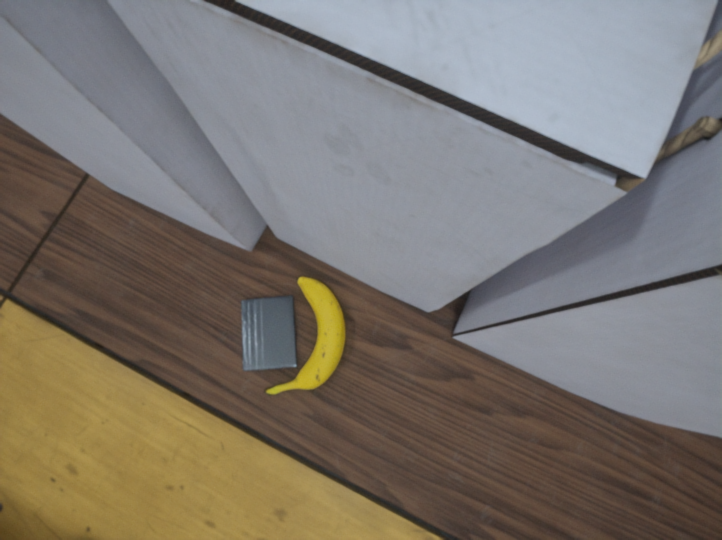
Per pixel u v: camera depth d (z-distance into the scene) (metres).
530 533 0.478
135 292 0.547
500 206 0.184
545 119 0.131
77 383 0.521
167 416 0.511
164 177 0.326
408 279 0.402
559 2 0.141
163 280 0.550
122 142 0.277
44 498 0.490
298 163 0.259
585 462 0.495
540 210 0.171
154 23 0.182
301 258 0.555
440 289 0.378
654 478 0.490
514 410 0.510
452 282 0.338
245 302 0.540
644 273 0.171
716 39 0.158
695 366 0.218
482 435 0.503
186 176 0.336
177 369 0.524
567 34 0.138
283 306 0.534
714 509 0.482
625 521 0.480
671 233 0.164
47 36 0.183
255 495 0.490
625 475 0.491
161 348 0.530
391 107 0.155
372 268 0.435
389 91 0.146
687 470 0.492
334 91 0.164
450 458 0.498
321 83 0.163
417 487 0.491
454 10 0.140
